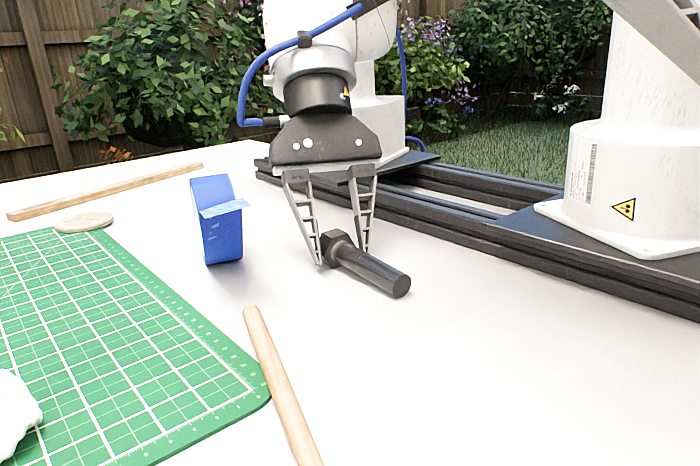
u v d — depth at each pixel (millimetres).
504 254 448
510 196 576
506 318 359
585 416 265
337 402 286
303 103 439
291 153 438
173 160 934
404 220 537
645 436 250
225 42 2811
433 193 651
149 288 429
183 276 455
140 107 2703
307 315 378
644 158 352
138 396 296
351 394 291
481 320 358
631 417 262
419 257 466
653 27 170
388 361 319
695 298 341
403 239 509
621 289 373
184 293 423
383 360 320
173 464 249
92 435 268
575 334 336
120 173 857
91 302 411
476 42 4718
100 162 3727
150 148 3932
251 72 429
